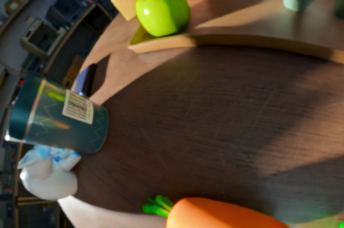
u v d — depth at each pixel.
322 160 0.053
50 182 0.114
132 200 0.113
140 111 0.141
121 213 0.113
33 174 0.093
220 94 0.109
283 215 0.056
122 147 0.137
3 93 0.842
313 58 0.072
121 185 0.123
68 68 1.645
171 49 0.153
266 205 0.066
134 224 0.103
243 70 0.106
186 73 0.131
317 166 0.054
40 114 0.074
